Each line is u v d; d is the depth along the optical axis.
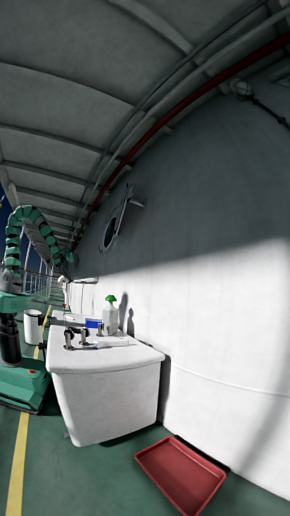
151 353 0.525
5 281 0.471
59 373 0.264
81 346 0.467
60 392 0.235
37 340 1.052
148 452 0.196
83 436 0.178
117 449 0.194
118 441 0.246
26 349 0.830
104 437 0.221
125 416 0.327
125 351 0.518
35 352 0.870
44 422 0.199
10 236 0.543
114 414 0.306
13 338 0.432
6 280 0.478
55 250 0.739
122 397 0.360
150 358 0.482
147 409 0.399
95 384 0.323
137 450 0.205
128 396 0.376
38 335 1.092
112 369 0.373
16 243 0.579
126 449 0.203
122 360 0.424
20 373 0.333
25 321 1.031
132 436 0.296
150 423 0.374
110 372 0.374
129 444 0.238
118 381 0.379
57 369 0.257
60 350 0.364
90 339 0.581
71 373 0.283
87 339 0.570
